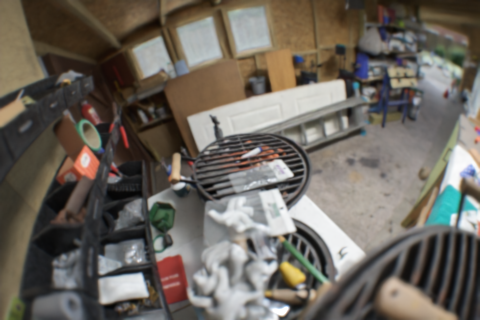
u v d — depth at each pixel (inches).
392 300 2.93
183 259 18.11
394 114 82.85
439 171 28.33
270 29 71.49
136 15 43.01
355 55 86.93
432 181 31.34
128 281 8.81
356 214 52.85
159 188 83.87
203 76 66.25
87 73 50.00
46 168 8.93
